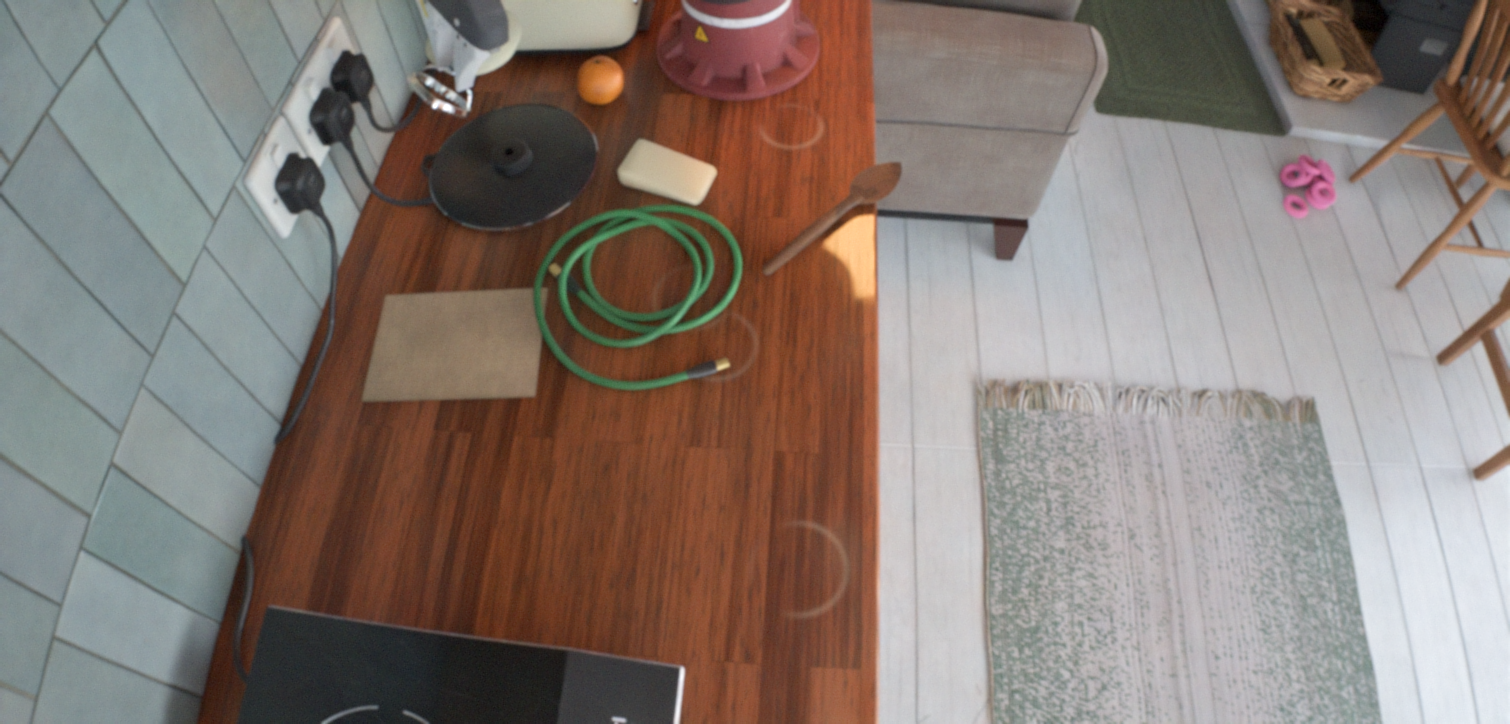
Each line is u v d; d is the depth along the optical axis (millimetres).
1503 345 1930
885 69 1490
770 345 838
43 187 456
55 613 478
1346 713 1468
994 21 1456
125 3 509
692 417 797
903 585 1627
